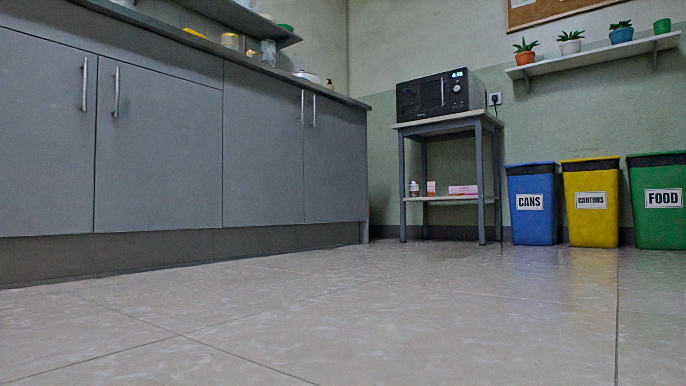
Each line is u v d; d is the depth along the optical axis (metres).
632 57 2.086
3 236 1.000
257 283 1.088
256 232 1.768
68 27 1.127
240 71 1.651
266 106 1.766
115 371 0.479
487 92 2.580
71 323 0.695
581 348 0.536
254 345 0.574
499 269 1.281
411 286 1.013
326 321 0.697
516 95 2.463
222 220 1.548
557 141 2.307
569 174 2.009
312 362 0.505
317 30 3.010
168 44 1.386
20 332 0.640
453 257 1.638
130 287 1.044
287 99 1.881
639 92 2.062
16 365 0.496
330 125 2.154
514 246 2.090
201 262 1.528
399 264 1.445
